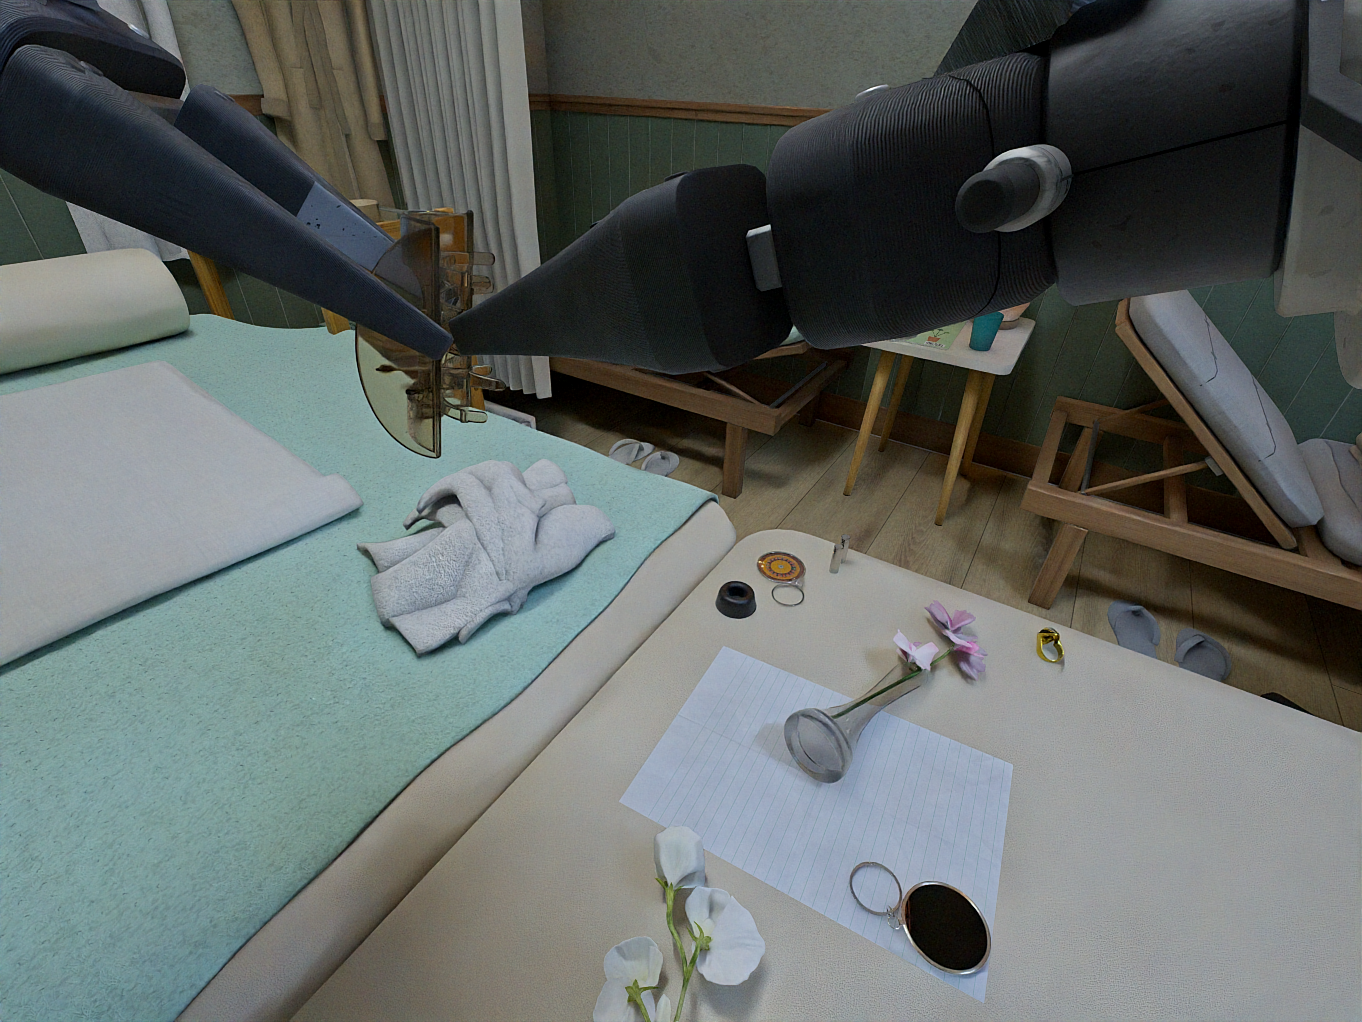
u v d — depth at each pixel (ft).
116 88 0.535
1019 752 1.564
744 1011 1.112
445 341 0.726
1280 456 3.954
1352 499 4.246
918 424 7.064
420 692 1.640
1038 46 0.356
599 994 1.126
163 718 1.556
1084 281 0.365
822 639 1.861
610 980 1.100
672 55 6.624
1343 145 0.234
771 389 7.852
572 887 1.273
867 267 0.315
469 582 1.830
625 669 1.762
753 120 6.458
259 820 1.350
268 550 2.105
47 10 0.538
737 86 6.429
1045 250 0.354
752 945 1.140
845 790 1.464
